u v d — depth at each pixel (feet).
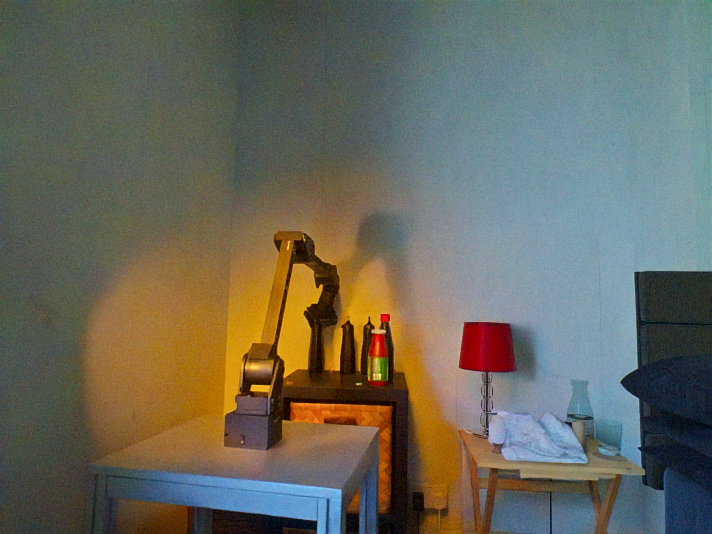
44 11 2.985
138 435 4.191
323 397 4.800
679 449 4.019
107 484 2.795
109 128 3.692
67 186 3.222
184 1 4.986
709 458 3.799
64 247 3.201
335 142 6.594
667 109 5.493
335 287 5.815
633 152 6.248
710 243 4.950
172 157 4.765
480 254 6.310
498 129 6.448
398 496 4.659
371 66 6.659
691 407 3.607
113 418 3.804
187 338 5.185
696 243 4.960
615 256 6.183
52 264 3.089
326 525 2.515
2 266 2.690
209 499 2.661
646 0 5.983
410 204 6.439
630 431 5.973
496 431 4.764
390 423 4.777
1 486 2.706
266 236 6.540
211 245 5.844
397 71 6.625
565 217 6.275
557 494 5.966
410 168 6.485
